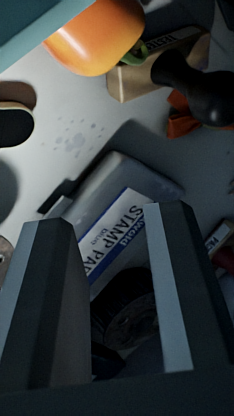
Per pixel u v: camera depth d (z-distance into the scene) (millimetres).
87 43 254
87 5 190
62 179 356
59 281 92
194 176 429
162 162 398
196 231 100
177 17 326
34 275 92
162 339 72
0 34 184
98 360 480
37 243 103
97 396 50
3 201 341
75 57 260
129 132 362
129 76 310
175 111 373
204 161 424
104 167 354
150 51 310
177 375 51
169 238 97
